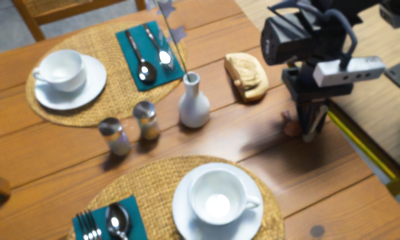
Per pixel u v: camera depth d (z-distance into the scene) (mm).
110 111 637
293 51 439
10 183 563
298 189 544
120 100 651
